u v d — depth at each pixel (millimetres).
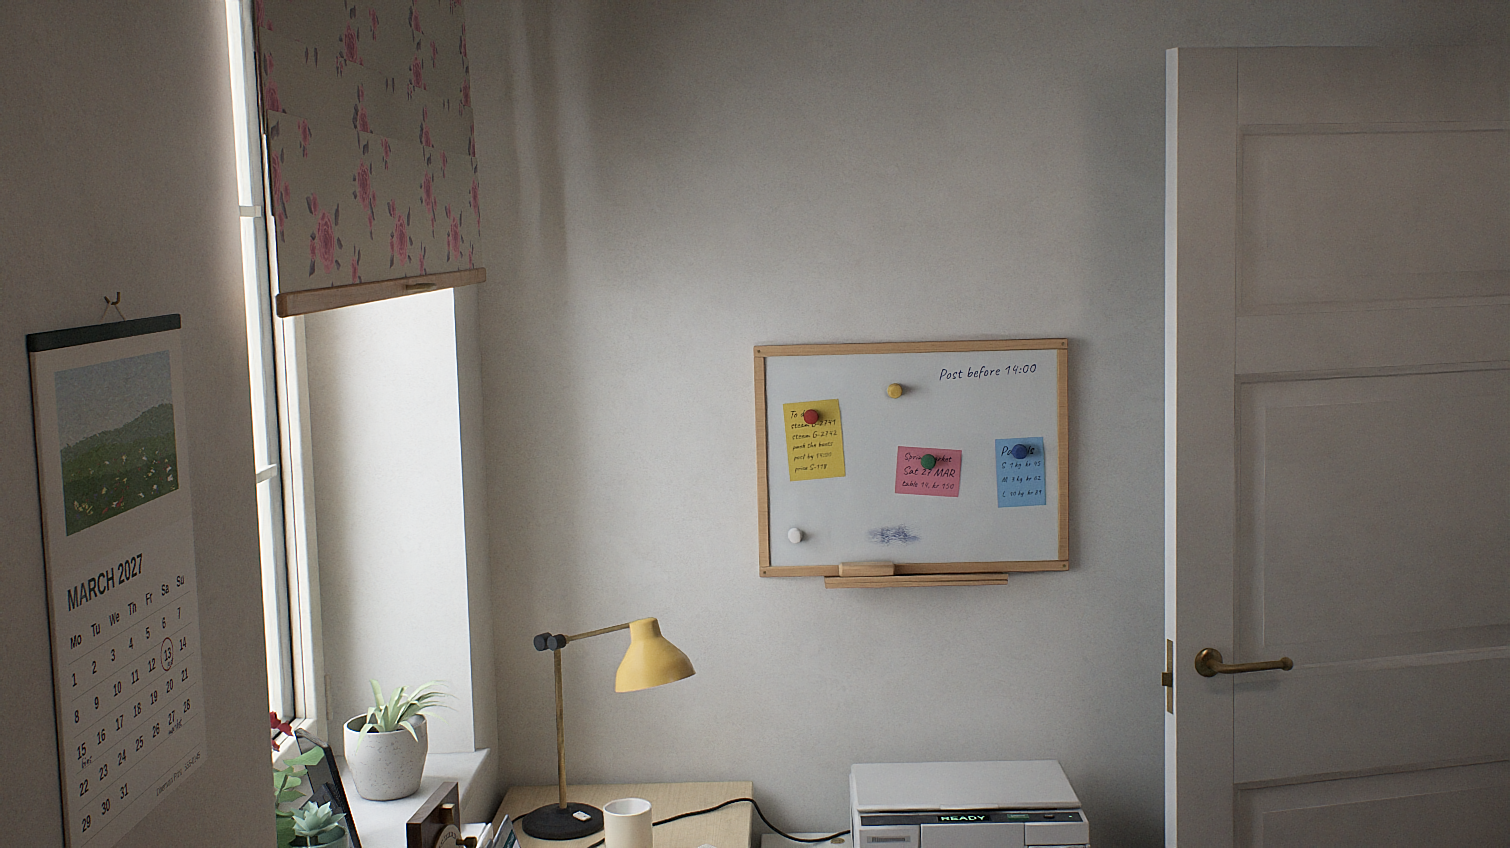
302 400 2802
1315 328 2844
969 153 3046
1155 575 3129
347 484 2900
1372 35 3011
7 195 1234
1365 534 2916
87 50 1382
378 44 2208
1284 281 2828
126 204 1454
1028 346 3065
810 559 3122
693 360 3097
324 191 1906
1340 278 2853
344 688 2942
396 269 2247
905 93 3035
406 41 2374
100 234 1397
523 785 3195
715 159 3054
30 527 1257
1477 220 2905
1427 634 2970
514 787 3162
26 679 1246
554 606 3154
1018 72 3028
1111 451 3104
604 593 3150
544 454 3121
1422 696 2973
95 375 1365
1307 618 2905
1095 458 3106
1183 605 2837
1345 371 2868
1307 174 2815
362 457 2895
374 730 2785
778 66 3033
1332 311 2849
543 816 2932
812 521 3114
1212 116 2756
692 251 3074
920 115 3039
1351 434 2888
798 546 3119
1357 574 2920
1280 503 2868
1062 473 3091
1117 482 3110
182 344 1578
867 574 3071
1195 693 2860
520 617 3158
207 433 1639
